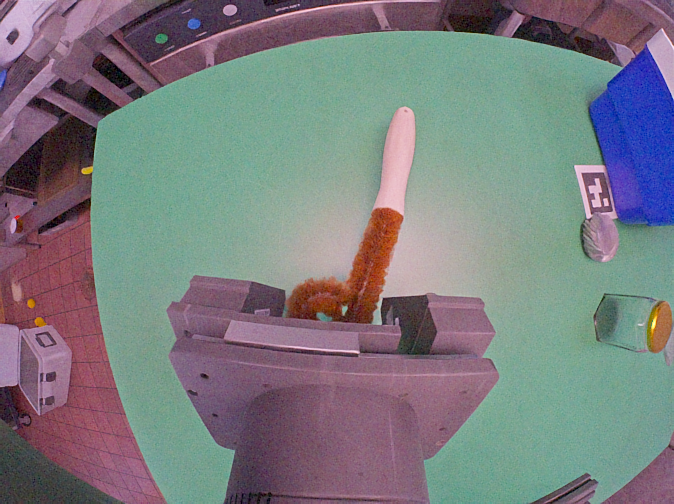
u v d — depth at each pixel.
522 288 0.291
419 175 0.299
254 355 0.074
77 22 0.237
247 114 0.308
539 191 0.293
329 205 0.302
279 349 0.079
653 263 0.280
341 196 0.301
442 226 0.297
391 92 0.303
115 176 0.314
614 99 0.219
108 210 0.313
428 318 0.103
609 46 0.847
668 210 0.175
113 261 0.311
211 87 0.312
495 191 0.295
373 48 0.305
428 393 0.077
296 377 0.073
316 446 0.058
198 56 0.431
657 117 0.155
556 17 0.465
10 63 0.240
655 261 0.280
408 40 0.304
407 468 0.059
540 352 0.288
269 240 0.303
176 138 0.311
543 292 0.290
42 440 1.167
